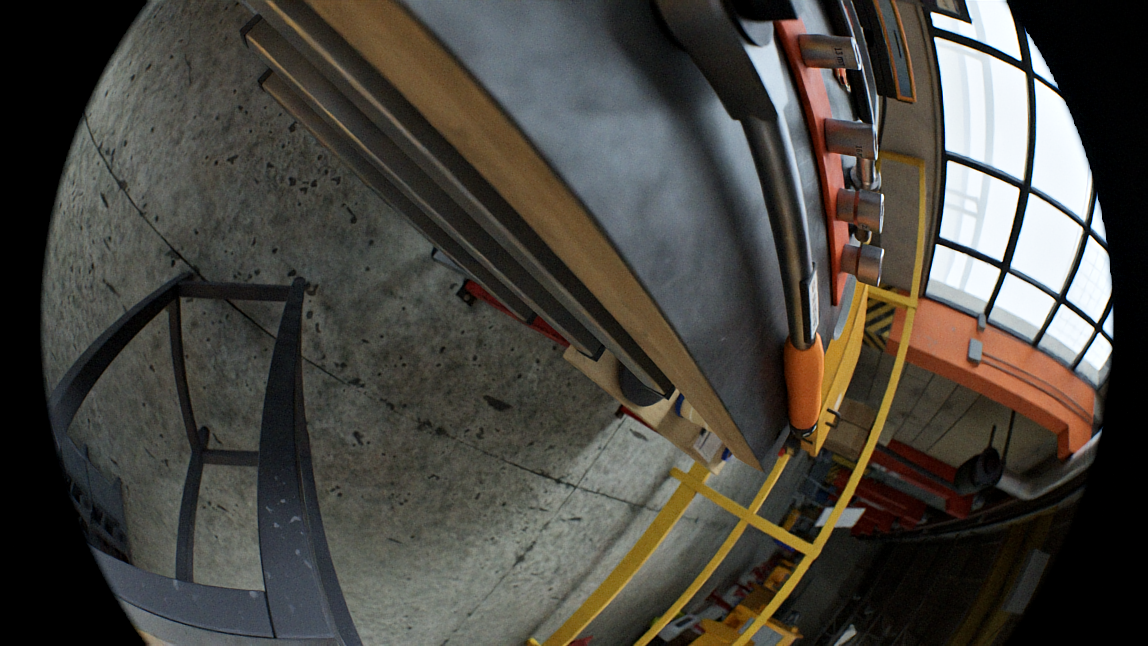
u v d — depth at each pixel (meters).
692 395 0.203
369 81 0.107
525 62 0.066
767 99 0.087
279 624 0.074
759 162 0.113
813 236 0.208
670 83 0.093
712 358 0.151
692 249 0.120
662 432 0.867
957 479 3.089
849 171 0.262
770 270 0.168
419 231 0.346
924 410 4.710
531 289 0.298
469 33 0.056
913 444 5.917
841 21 0.181
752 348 0.178
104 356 0.117
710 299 0.136
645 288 0.111
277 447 0.192
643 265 0.107
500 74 0.064
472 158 0.099
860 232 0.285
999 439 2.845
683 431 0.939
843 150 0.174
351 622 0.342
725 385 0.168
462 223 0.245
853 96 0.257
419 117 0.127
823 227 0.222
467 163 0.148
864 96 0.241
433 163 0.140
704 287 0.131
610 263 0.110
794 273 0.147
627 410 1.572
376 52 0.066
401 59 0.065
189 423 0.447
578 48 0.072
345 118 0.169
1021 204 1.032
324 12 0.053
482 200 0.158
